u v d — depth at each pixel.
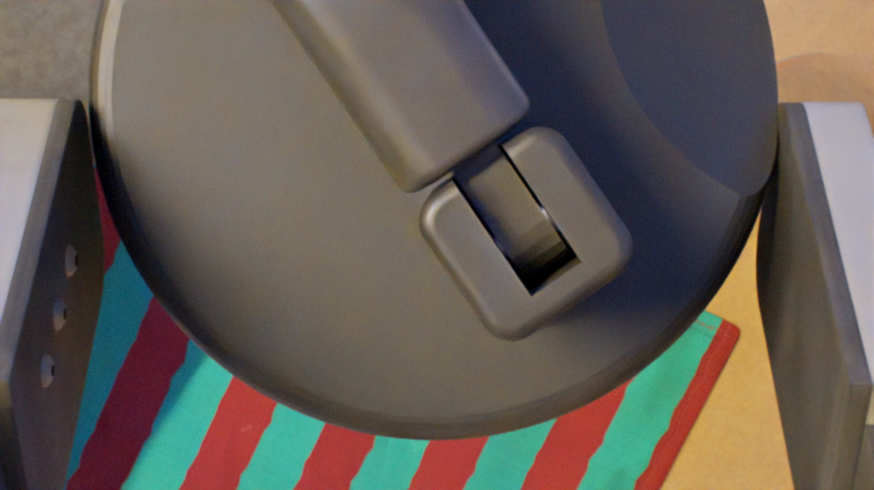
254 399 0.651
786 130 0.166
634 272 0.168
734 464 0.656
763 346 0.647
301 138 0.168
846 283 0.149
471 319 0.168
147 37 0.168
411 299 0.168
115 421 0.654
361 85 0.145
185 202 0.168
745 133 0.169
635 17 0.168
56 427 0.159
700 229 0.168
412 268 0.168
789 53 0.625
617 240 0.146
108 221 0.639
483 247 0.146
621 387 0.649
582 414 0.651
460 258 0.146
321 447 0.655
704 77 0.170
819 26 0.623
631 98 0.167
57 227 0.159
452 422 0.169
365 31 0.145
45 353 0.154
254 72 0.168
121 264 0.642
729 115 0.170
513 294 0.146
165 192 0.168
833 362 0.147
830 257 0.152
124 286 0.643
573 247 0.146
